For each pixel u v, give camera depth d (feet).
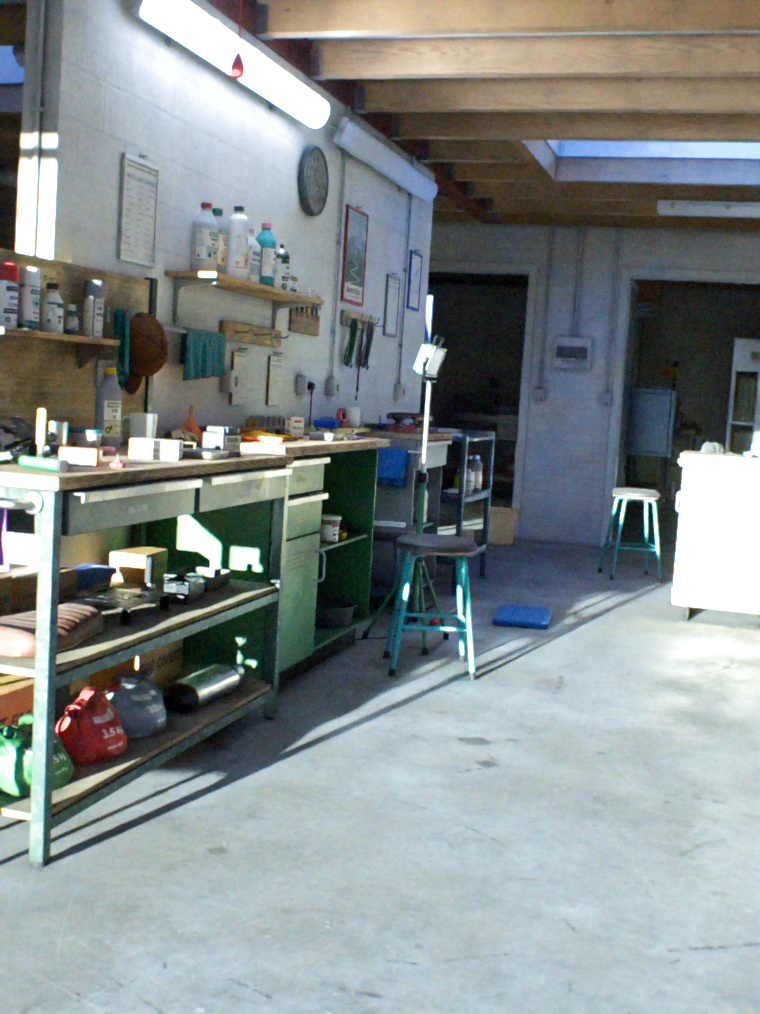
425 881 8.970
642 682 15.905
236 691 12.578
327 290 18.787
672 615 21.198
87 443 11.007
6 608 10.117
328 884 8.805
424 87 18.707
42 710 8.627
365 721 13.217
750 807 11.099
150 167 12.956
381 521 18.952
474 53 16.440
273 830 9.807
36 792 8.692
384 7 14.713
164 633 10.403
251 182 15.648
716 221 29.002
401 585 16.193
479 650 17.285
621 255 29.911
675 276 29.550
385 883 8.888
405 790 11.006
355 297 20.033
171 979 7.245
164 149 13.308
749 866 9.641
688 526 20.579
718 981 7.644
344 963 7.597
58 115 11.263
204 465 10.731
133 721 10.745
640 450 34.574
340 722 13.115
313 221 17.936
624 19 13.938
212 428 11.766
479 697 14.586
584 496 30.600
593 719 13.890
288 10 15.054
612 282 30.020
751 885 9.251
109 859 8.993
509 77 16.542
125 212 12.556
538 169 23.090
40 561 8.542
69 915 8.011
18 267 10.234
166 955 7.546
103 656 9.412
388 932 8.078
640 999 7.354
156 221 13.192
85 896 8.323
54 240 11.389
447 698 14.442
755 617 21.517
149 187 12.997
